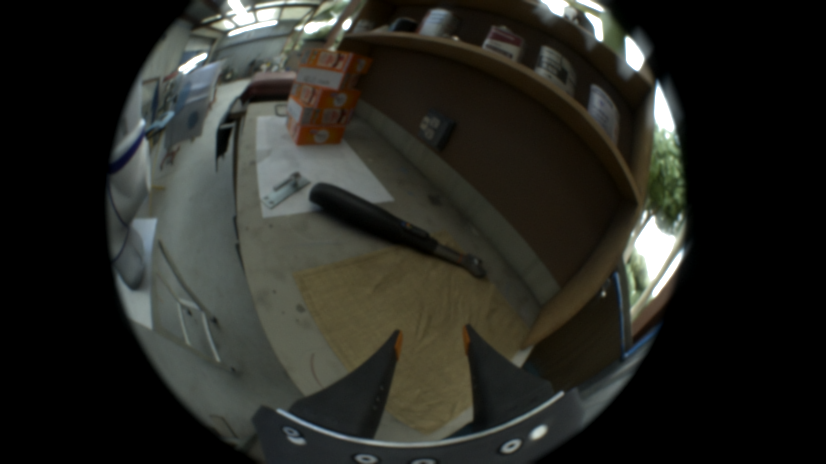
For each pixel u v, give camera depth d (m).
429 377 0.214
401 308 0.304
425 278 0.369
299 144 0.549
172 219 0.697
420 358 0.240
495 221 0.528
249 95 0.731
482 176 0.541
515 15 0.224
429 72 0.608
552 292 0.385
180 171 1.034
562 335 0.337
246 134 0.496
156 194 0.500
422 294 0.339
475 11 0.364
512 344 0.291
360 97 0.928
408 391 0.187
